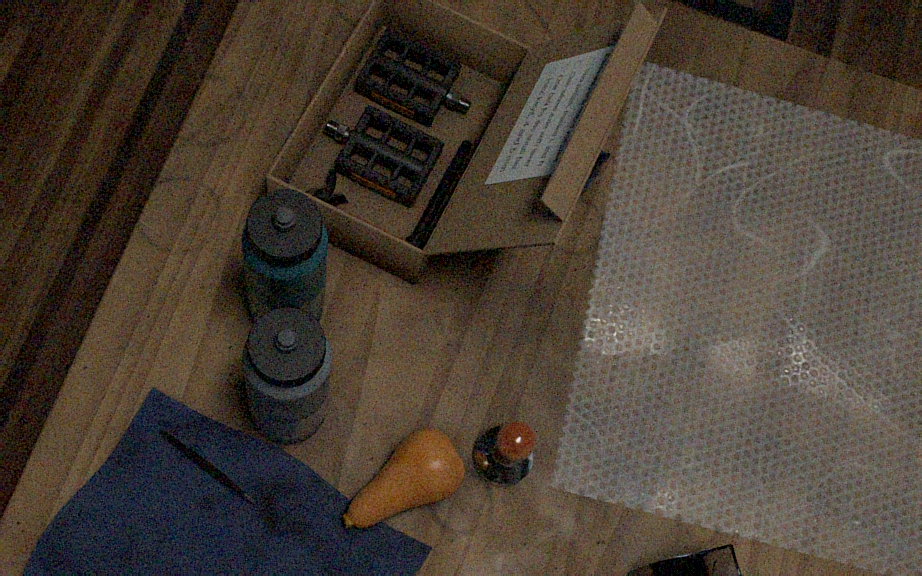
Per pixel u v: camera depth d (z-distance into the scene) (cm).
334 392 106.6
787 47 127.9
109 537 99.1
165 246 109.0
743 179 121.1
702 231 118.2
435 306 111.0
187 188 111.4
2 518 98.4
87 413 102.5
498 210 98.3
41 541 98.1
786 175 122.1
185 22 215.1
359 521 100.2
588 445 108.4
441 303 111.2
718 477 109.3
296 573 100.3
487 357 110.0
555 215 89.9
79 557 98.1
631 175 119.3
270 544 100.9
